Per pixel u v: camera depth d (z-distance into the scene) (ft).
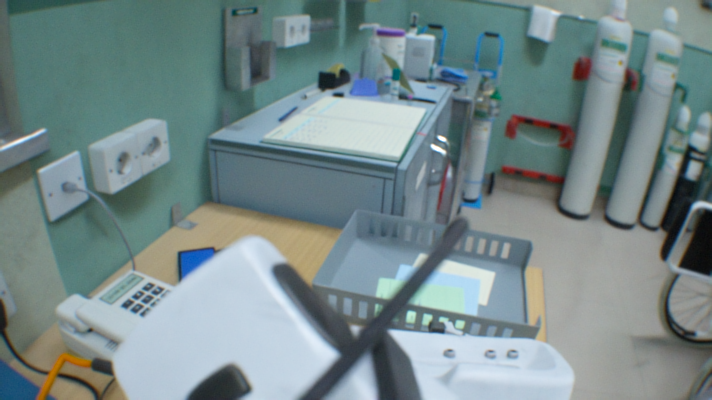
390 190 2.949
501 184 9.990
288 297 0.373
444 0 8.596
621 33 7.131
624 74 7.611
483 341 0.757
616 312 6.261
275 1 3.712
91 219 2.215
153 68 2.465
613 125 8.142
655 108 7.506
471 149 8.721
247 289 0.368
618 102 7.871
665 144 8.144
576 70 8.434
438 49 9.093
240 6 3.209
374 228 3.108
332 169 2.996
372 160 2.927
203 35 2.865
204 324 0.370
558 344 5.631
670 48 6.929
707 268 4.927
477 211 9.000
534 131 9.277
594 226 8.781
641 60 7.926
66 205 1.984
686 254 4.959
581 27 8.038
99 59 2.024
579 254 7.747
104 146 2.097
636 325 5.982
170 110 2.726
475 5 8.471
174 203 2.976
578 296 6.610
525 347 0.736
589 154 8.313
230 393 0.352
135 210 2.581
